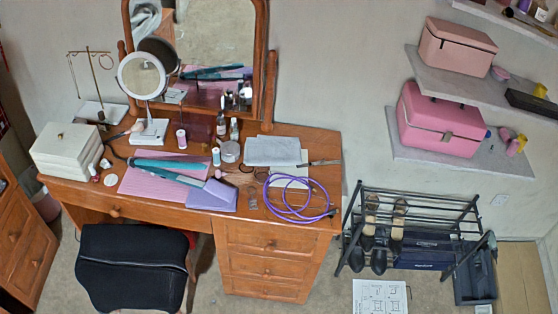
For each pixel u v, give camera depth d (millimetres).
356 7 952
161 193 1014
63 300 1369
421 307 1553
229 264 1250
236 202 1016
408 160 1018
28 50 1130
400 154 1025
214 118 1280
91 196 1032
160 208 999
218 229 1064
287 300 1467
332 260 1732
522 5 759
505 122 1171
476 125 950
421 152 1041
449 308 1544
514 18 679
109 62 1176
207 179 1073
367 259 1747
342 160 1434
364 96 1188
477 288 1557
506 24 645
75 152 941
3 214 1068
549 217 1596
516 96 825
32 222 1303
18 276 1155
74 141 974
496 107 827
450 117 960
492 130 1173
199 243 1734
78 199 1063
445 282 1657
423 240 1515
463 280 1659
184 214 1024
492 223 1670
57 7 986
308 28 1025
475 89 869
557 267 1526
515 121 1158
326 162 1165
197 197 1002
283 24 1024
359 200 1618
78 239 1641
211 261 1669
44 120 1447
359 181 1463
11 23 1018
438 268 1585
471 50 855
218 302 1519
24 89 1299
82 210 1315
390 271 1701
